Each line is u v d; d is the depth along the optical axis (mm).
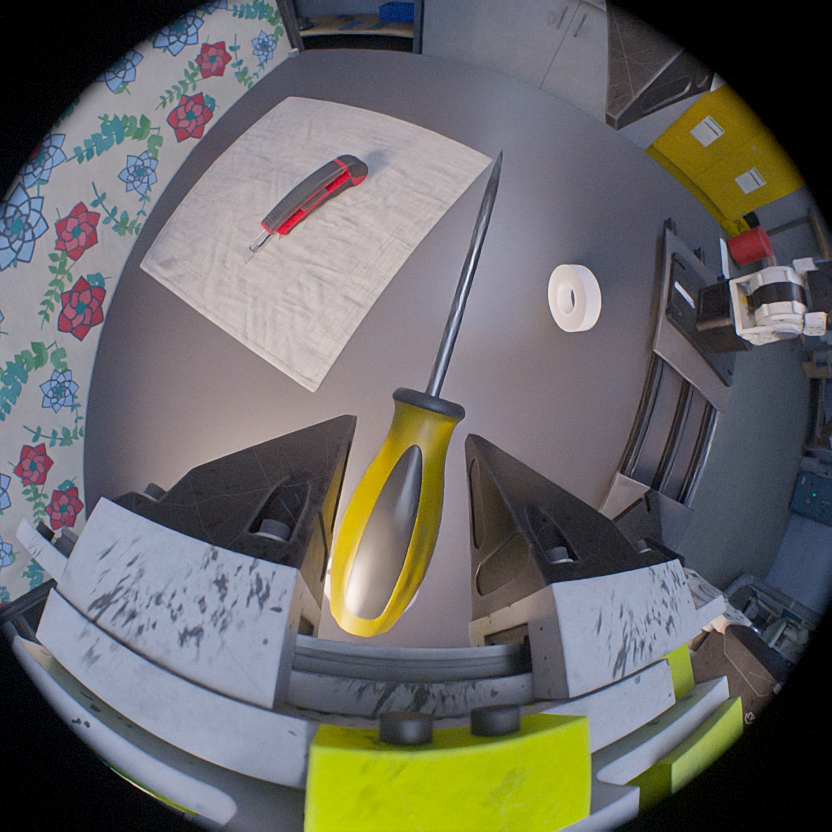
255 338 284
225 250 274
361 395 292
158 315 279
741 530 1171
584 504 65
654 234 277
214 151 257
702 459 287
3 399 105
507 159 270
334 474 62
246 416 292
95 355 279
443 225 278
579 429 298
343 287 282
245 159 261
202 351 285
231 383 289
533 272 283
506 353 290
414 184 272
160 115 146
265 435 294
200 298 278
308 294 282
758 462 1126
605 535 53
